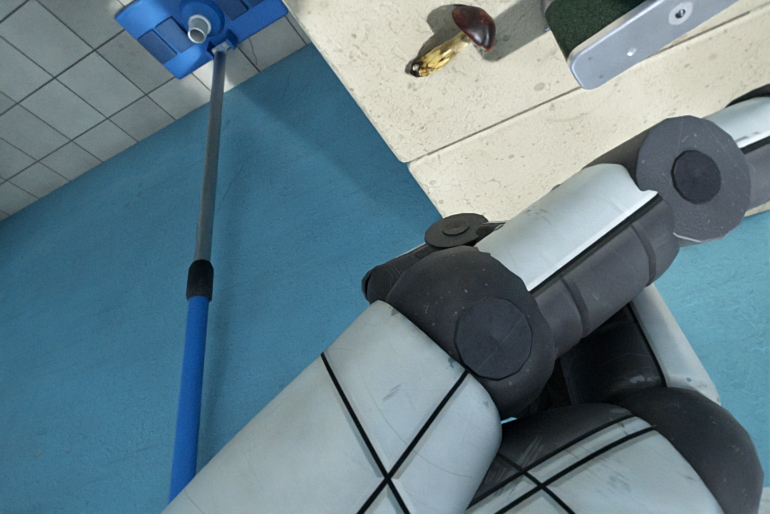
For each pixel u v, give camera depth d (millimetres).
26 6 1105
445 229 150
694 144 90
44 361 1078
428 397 70
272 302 830
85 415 917
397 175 841
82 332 1064
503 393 76
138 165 1354
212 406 777
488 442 72
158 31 1131
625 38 264
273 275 863
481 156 425
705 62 368
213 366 821
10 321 1250
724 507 69
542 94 378
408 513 63
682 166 88
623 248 83
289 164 1011
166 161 1285
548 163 440
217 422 755
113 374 939
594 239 83
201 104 1351
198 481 74
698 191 88
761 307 492
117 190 1338
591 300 83
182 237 1065
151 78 1275
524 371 76
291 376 732
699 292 526
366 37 328
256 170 1059
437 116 386
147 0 1084
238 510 65
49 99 1298
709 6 254
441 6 316
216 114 1024
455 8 308
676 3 251
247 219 984
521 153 427
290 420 72
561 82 371
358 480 64
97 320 1060
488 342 76
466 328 75
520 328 77
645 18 256
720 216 89
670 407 78
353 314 735
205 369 826
